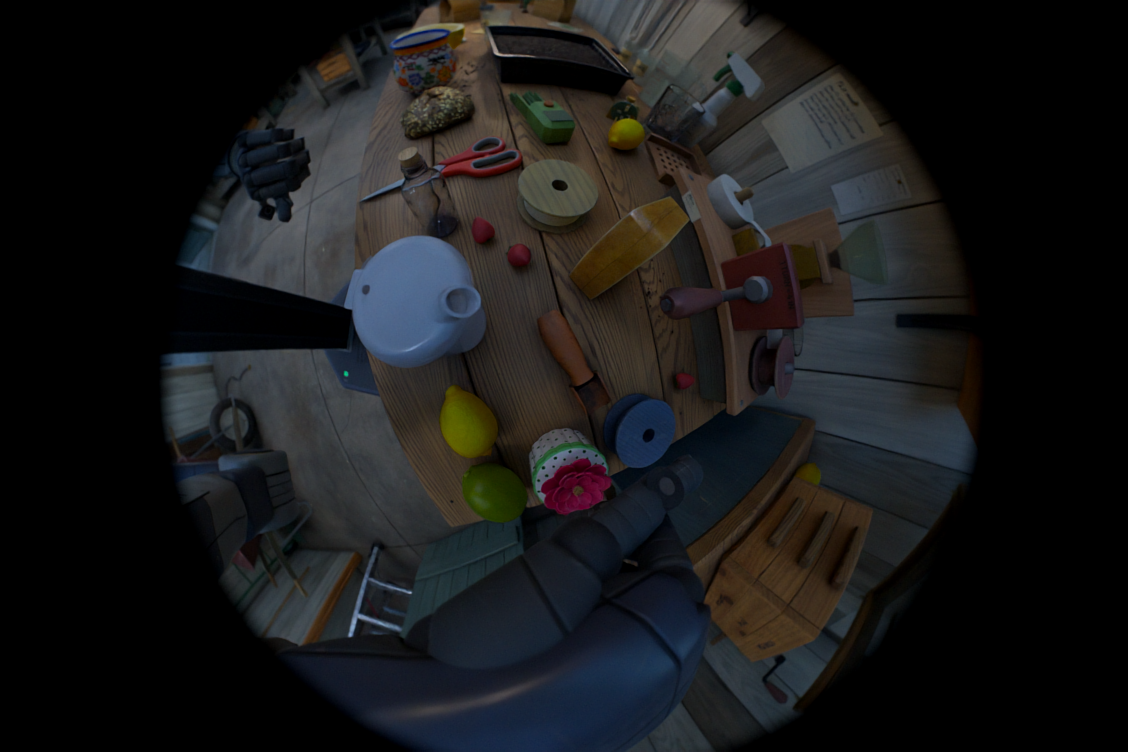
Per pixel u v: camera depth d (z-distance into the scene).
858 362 0.150
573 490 0.164
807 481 0.169
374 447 0.761
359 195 0.113
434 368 0.177
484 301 0.185
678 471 0.067
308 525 0.540
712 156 0.250
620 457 0.208
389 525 0.795
